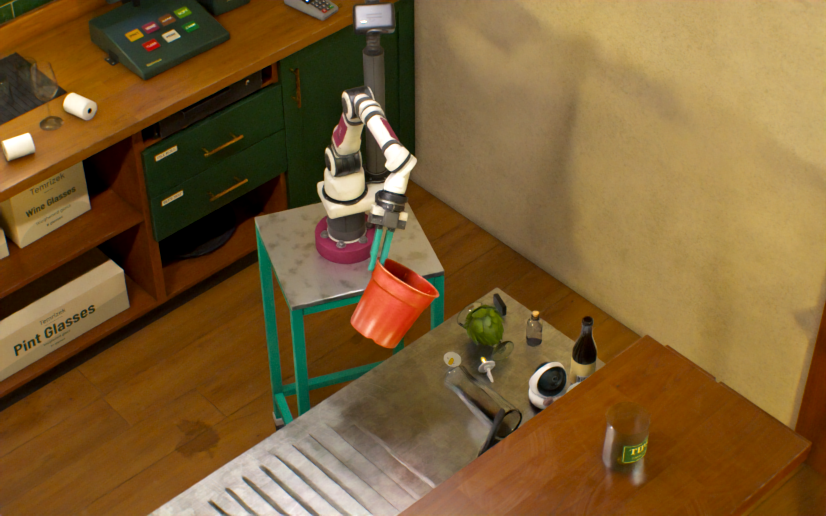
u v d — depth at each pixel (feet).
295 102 16.663
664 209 15.671
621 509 10.666
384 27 12.159
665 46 14.544
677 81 14.647
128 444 15.808
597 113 15.754
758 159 14.318
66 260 15.553
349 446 11.901
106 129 14.892
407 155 11.440
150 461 15.640
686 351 16.486
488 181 17.766
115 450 15.747
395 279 11.384
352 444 11.903
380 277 11.472
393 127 18.118
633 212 16.066
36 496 15.287
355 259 13.499
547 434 11.182
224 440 15.854
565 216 16.980
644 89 15.050
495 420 11.435
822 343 14.577
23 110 15.122
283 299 17.415
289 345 16.874
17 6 15.788
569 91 15.923
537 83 16.255
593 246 16.854
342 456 11.826
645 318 16.757
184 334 17.001
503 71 16.593
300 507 11.455
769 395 15.786
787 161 14.046
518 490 10.796
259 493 11.541
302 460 11.795
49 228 15.784
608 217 16.419
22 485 15.392
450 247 18.062
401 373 12.477
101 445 15.799
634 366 11.686
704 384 11.544
